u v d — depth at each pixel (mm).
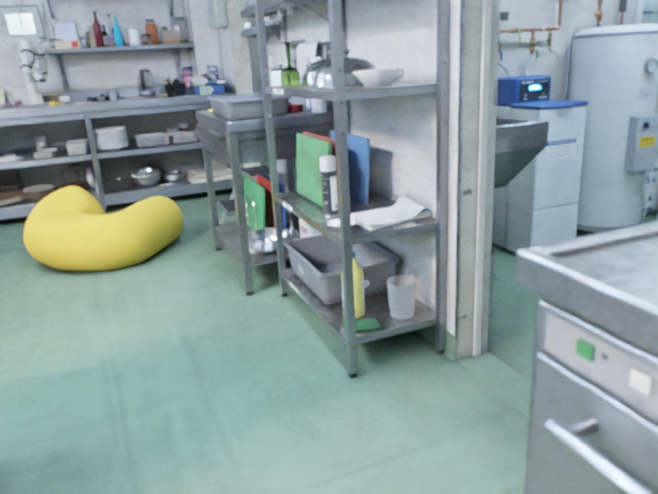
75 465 1744
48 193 4739
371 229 2064
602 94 3186
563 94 3551
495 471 1616
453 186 2020
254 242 2970
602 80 3166
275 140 2806
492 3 1840
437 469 1637
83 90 5158
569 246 749
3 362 2403
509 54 3323
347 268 1987
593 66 3180
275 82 3167
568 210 3180
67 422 1962
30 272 3489
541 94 3170
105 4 5039
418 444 1747
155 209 3642
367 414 1908
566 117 2992
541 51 3401
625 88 3133
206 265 3427
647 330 574
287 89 2257
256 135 2733
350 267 1990
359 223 2132
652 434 621
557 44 3430
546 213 3125
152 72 5337
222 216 4140
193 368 2265
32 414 2021
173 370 2259
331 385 2090
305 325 2575
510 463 1644
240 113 2681
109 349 2461
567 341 718
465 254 2084
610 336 656
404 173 2344
